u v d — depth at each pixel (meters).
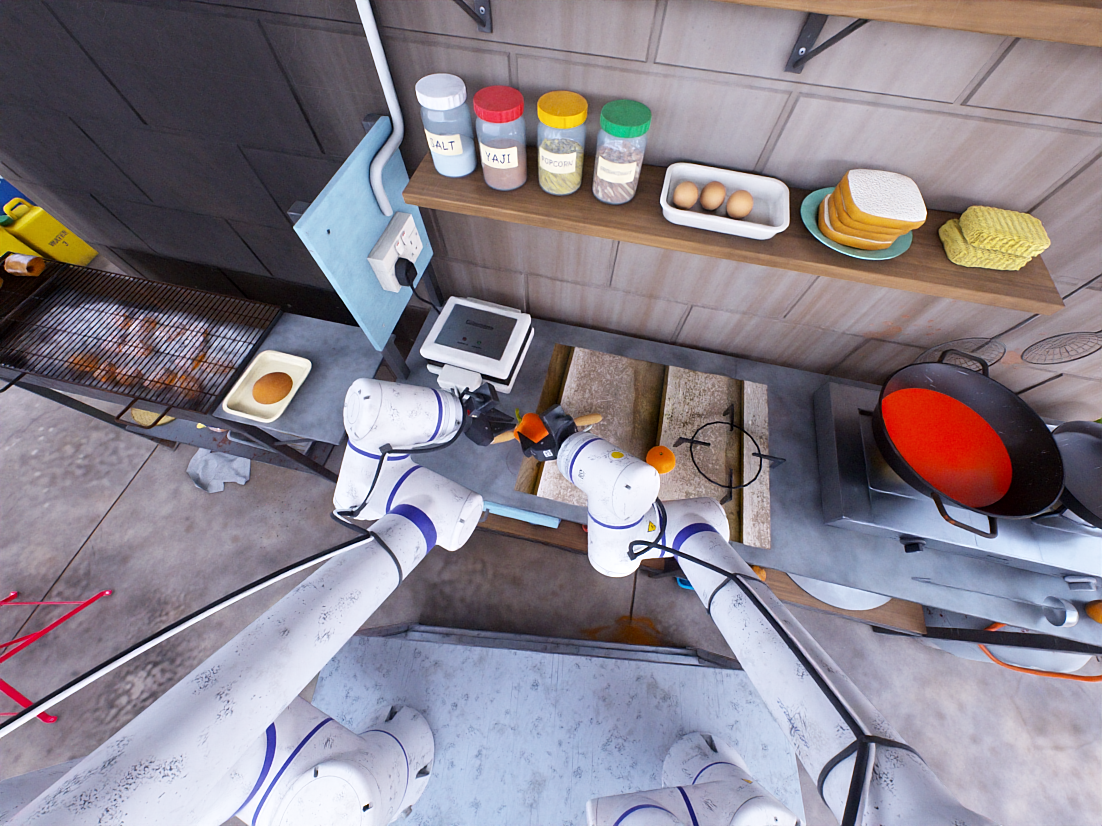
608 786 0.824
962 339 0.844
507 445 0.969
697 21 0.544
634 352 1.104
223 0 0.648
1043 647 0.993
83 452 1.768
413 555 0.521
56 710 1.348
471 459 0.951
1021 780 1.316
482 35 0.612
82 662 1.412
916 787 0.282
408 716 0.840
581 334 1.129
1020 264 0.601
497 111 0.569
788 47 0.546
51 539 1.598
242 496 1.693
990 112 0.561
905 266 0.616
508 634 1.358
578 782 0.826
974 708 1.404
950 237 0.624
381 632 1.137
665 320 1.081
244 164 0.937
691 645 1.475
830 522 0.857
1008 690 1.431
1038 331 0.850
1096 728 1.385
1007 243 0.580
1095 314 0.787
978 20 0.333
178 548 1.593
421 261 0.960
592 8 0.556
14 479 1.707
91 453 1.767
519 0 0.566
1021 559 0.793
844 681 0.366
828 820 1.261
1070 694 1.429
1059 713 1.403
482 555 1.605
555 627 1.493
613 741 0.858
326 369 1.056
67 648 1.430
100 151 1.003
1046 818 1.274
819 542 0.879
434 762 0.835
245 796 0.561
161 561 1.569
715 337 1.096
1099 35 0.325
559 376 1.061
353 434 0.578
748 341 1.080
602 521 0.633
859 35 0.520
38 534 1.606
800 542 0.878
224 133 0.872
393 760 0.706
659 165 0.724
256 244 1.192
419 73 0.679
